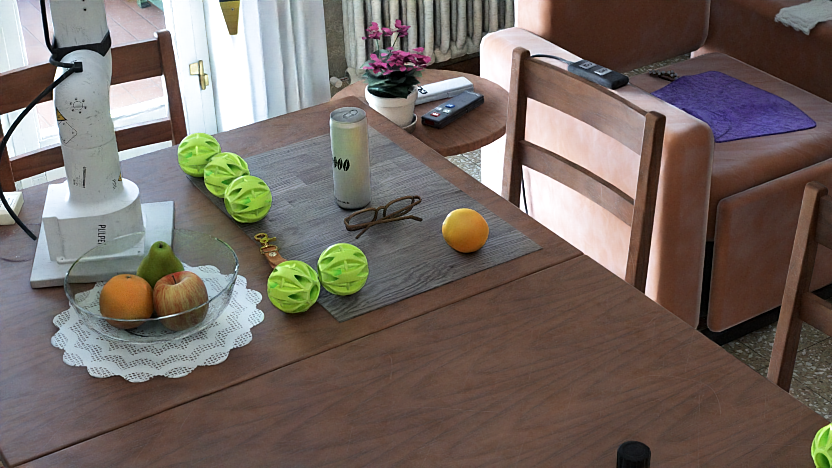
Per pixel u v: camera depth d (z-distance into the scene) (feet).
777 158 9.653
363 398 5.732
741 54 11.226
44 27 6.537
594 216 9.827
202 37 13.111
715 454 5.340
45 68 8.340
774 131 9.921
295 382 5.846
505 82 10.325
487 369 5.880
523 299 6.344
